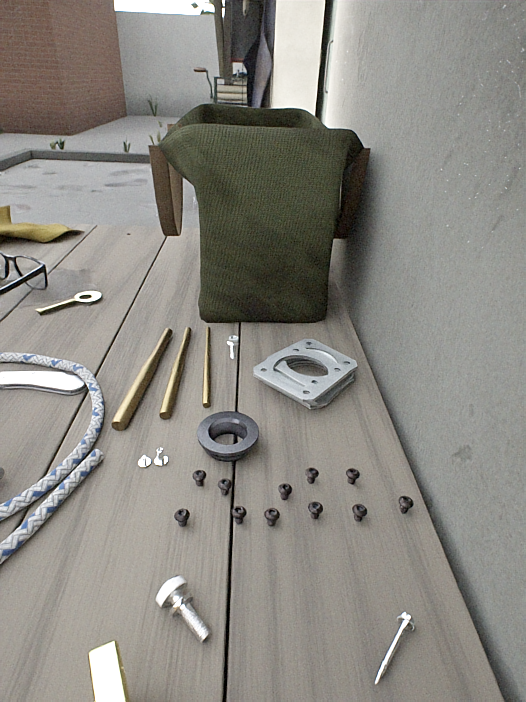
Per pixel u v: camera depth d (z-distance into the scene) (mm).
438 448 347
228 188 483
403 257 433
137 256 756
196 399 434
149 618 260
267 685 234
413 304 405
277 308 556
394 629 260
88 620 257
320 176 491
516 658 244
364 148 558
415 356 397
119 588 274
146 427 398
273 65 3012
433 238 365
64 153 5787
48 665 237
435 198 362
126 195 4369
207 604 268
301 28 2846
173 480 348
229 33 4282
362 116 603
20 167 5307
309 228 508
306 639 254
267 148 478
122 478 347
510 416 254
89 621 257
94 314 574
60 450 370
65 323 551
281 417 417
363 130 596
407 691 234
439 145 357
